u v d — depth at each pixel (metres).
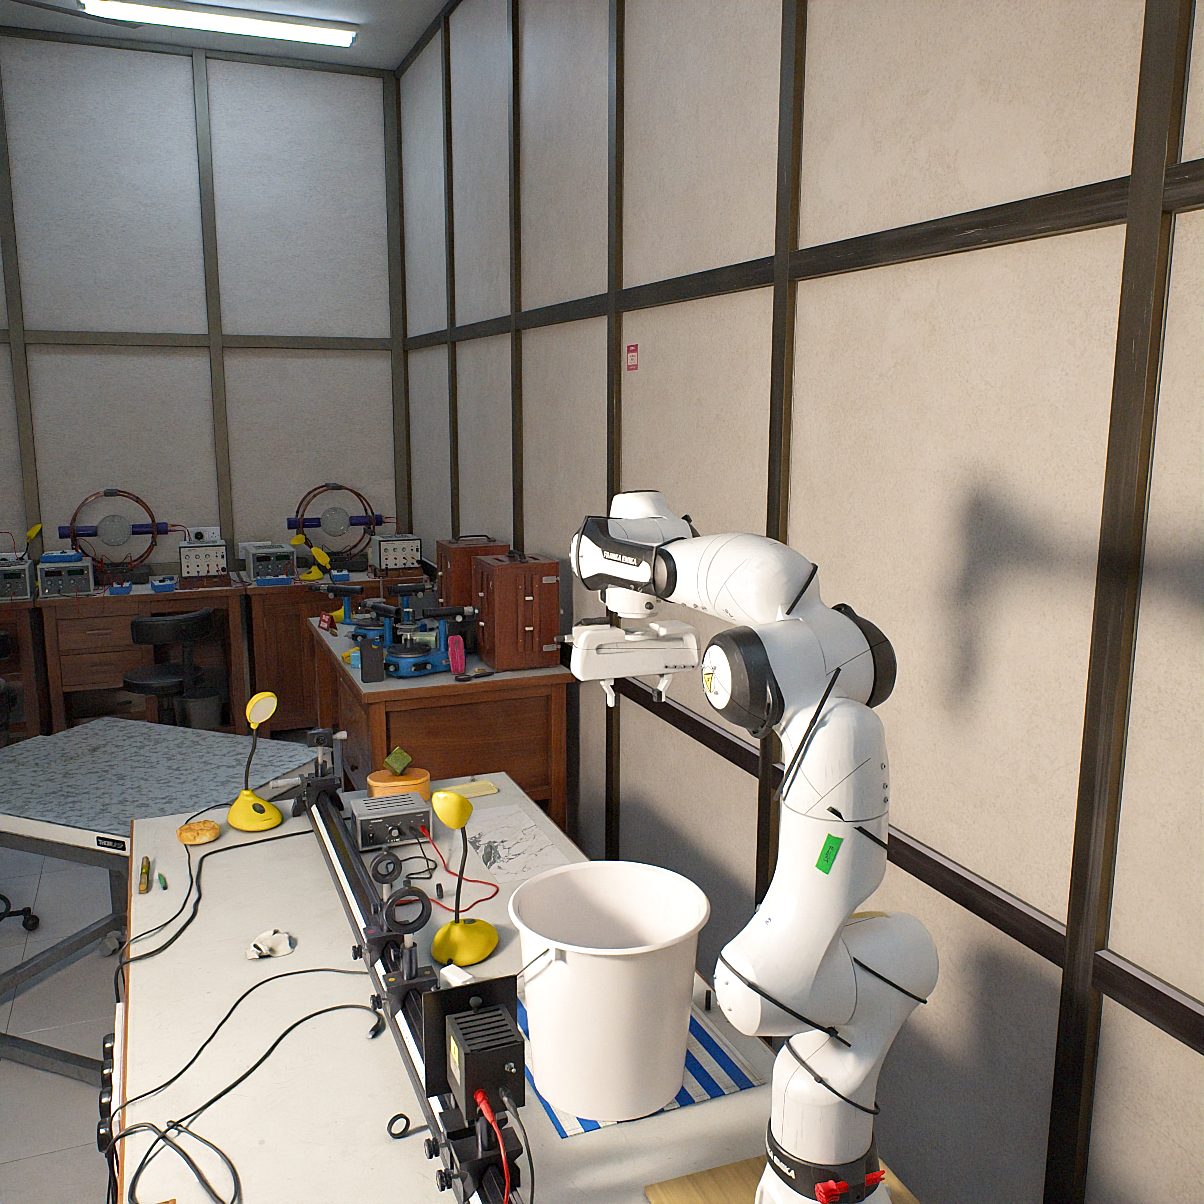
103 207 5.594
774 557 1.210
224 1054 1.614
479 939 1.886
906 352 2.179
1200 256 1.563
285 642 5.726
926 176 2.090
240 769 3.121
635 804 3.610
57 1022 3.260
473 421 5.101
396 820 2.349
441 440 5.681
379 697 3.613
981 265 1.970
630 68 3.275
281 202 5.908
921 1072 2.286
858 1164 1.170
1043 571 1.880
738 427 2.818
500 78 4.408
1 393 5.562
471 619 4.114
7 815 2.795
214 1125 1.457
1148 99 1.596
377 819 2.332
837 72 2.329
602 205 3.537
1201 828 1.624
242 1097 1.515
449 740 3.800
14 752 3.225
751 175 2.678
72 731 3.471
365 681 3.724
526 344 4.326
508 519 4.697
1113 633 1.718
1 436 5.594
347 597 4.298
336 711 5.883
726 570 1.249
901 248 2.133
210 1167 1.377
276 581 5.638
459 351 5.246
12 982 3.306
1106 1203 1.842
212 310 5.845
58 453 5.705
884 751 1.113
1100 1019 1.826
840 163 2.340
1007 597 1.964
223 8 5.025
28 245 5.498
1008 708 1.980
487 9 4.505
